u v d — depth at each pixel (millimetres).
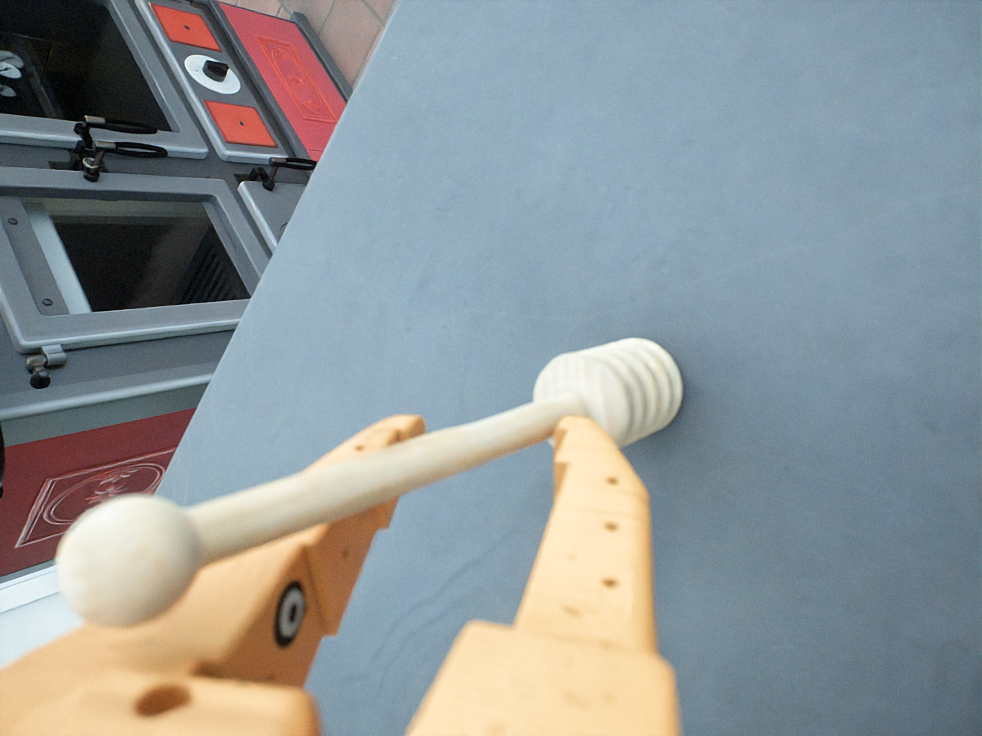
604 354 130
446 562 193
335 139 198
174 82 1189
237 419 252
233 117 1200
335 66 1525
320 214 207
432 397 188
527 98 156
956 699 118
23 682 64
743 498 137
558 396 125
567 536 87
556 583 79
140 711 54
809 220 123
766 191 126
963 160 108
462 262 174
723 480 139
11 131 905
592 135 147
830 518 127
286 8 1612
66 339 787
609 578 80
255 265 1030
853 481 124
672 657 152
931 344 114
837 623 129
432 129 175
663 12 134
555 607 76
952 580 116
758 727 142
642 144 140
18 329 760
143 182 992
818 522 129
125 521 64
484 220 168
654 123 138
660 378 136
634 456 151
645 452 149
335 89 1465
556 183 154
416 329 188
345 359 209
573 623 73
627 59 140
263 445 244
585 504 93
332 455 107
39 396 747
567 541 86
